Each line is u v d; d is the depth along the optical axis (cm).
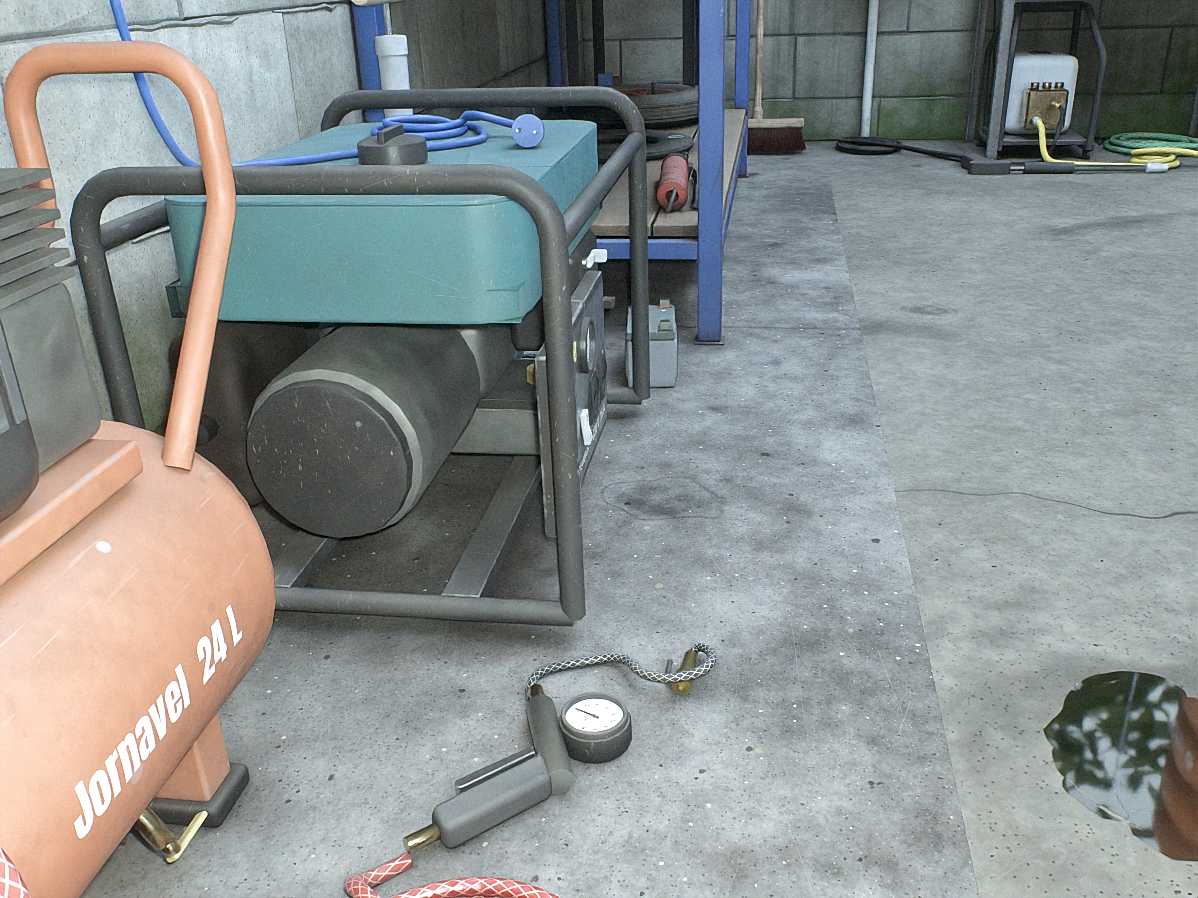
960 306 201.8
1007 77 325.3
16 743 55.3
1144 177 305.8
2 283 60.4
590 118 285.8
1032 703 95.7
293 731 96.0
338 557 124.1
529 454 130.7
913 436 148.8
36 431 64.4
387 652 106.6
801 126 356.5
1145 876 77.6
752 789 87.5
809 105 381.5
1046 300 203.5
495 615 106.4
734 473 140.9
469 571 111.6
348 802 87.6
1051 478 135.7
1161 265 222.8
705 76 169.5
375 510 107.1
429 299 98.4
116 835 63.6
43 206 82.5
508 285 98.3
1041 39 361.8
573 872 80.1
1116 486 133.2
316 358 106.6
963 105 373.9
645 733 94.2
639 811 85.7
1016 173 318.7
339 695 100.6
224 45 134.7
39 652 58.9
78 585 63.4
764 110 384.5
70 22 105.7
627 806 86.2
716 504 133.1
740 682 100.4
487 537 118.0
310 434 104.5
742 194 304.1
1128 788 85.6
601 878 79.5
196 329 77.7
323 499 107.4
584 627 109.5
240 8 138.6
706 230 179.7
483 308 98.2
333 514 108.0
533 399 130.6
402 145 109.6
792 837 82.6
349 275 98.5
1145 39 357.3
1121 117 368.1
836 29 369.8
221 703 77.1
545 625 110.1
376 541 127.3
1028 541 121.6
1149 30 356.0
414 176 89.1
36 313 64.0
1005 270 223.1
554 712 93.7
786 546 123.1
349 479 106.0
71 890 59.3
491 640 107.9
